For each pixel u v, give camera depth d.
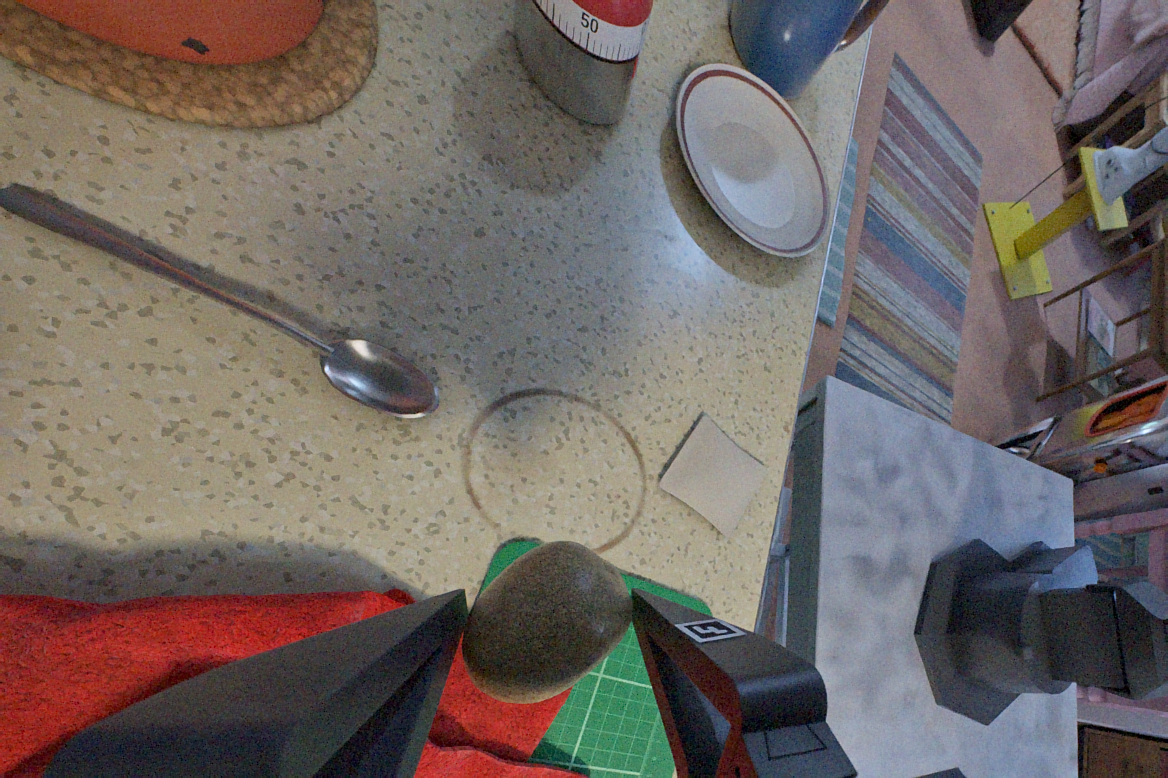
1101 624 0.380
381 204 0.206
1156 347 1.827
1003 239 2.135
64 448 0.156
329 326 0.194
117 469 0.162
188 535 0.170
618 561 0.252
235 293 0.180
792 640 0.423
